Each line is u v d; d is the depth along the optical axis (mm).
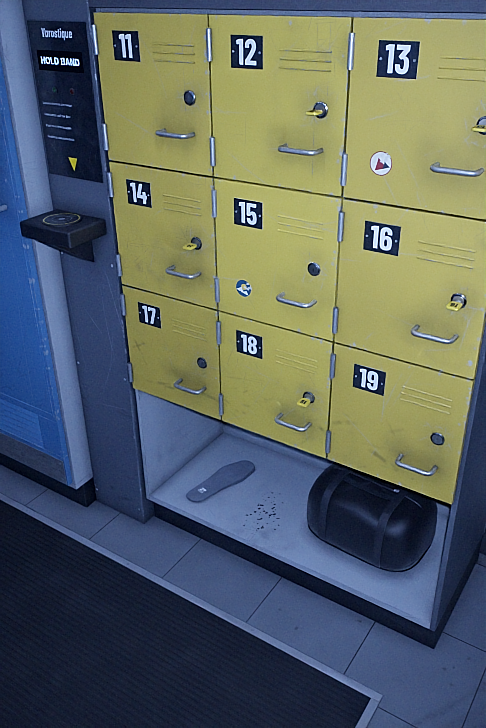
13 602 1981
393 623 1873
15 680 1758
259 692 1723
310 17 1259
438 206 1274
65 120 1698
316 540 2020
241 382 1743
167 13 1421
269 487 2232
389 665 1789
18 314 1994
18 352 2076
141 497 2206
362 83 1256
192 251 1651
